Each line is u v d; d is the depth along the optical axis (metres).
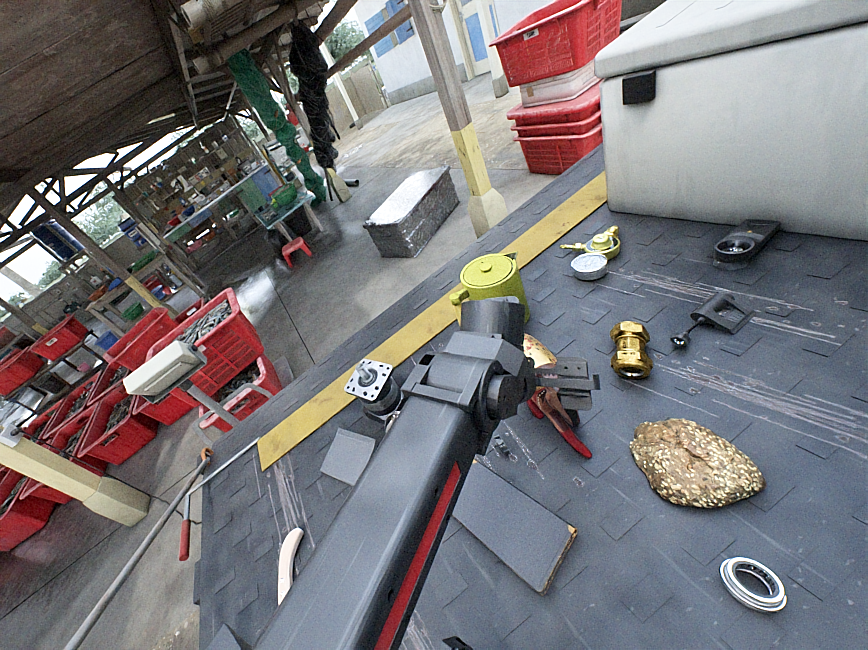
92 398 3.118
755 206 0.593
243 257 5.162
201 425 1.598
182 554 0.733
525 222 0.995
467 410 0.234
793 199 0.547
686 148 0.624
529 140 2.308
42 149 3.261
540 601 0.414
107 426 2.699
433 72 1.665
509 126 3.452
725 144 0.574
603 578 0.401
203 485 0.878
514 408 0.277
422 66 6.760
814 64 0.448
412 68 7.043
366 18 7.259
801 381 0.436
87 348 4.495
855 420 0.389
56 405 3.561
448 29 5.691
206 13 1.341
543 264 0.824
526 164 2.686
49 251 8.154
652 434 0.454
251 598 0.598
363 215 3.770
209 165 8.647
